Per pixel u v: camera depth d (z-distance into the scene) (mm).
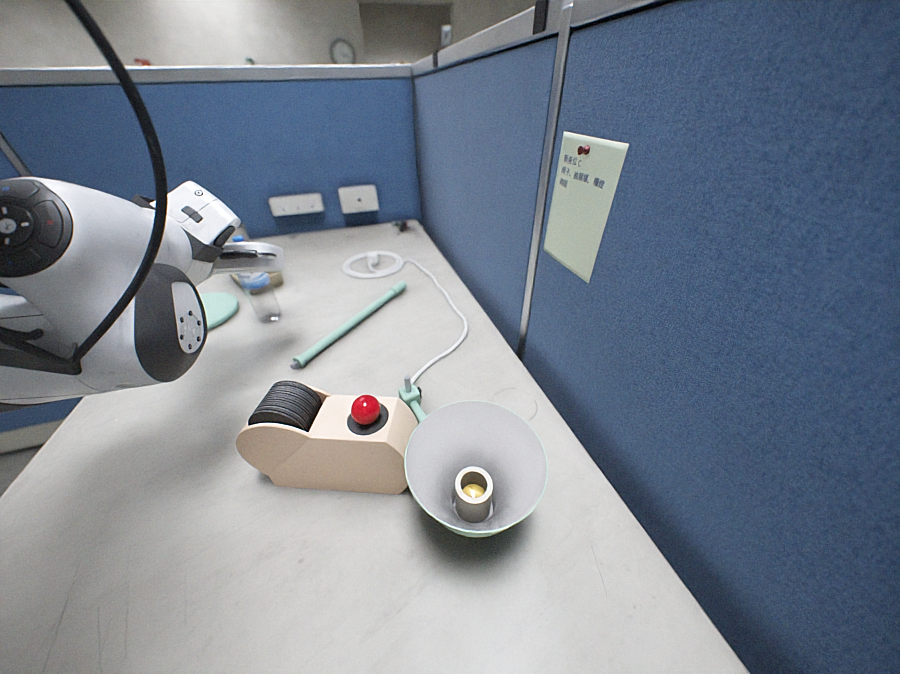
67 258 224
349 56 3982
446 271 840
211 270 426
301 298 746
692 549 312
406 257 922
